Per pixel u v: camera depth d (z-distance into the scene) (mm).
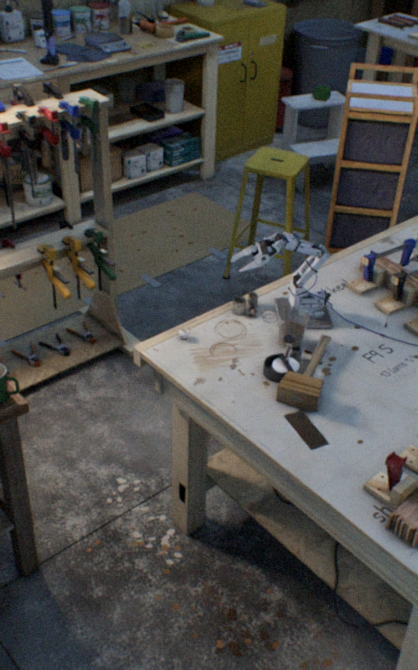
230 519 2936
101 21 4740
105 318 3764
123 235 4616
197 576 2732
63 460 3150
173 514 2883
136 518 2925
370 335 2537
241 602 2657
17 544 2611
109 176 3320
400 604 2371
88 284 3307
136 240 4575
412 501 1909
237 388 2302
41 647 2511
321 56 5693
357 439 2148
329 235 4346
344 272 2843
